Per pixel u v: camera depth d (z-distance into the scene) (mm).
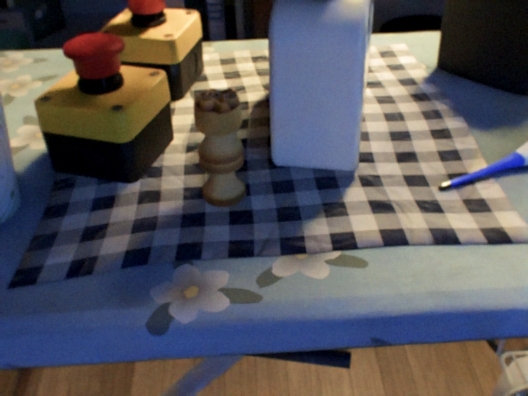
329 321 323
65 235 375
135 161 410
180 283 339
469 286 331
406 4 2153
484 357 1416
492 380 1365
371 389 1354
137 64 503
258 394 1351
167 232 374
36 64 589
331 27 360
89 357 327
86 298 332
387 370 1394
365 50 362
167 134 450
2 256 362
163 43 487
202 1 2108
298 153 408
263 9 1545
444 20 529
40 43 1875
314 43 363
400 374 1384
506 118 479
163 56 493
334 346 334
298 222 379
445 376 1377
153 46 491
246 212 389
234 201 393
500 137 456
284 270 345
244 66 570
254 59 583
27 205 403
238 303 326
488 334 334
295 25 363
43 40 1895
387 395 1340
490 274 338
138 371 1411
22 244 370
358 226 374
